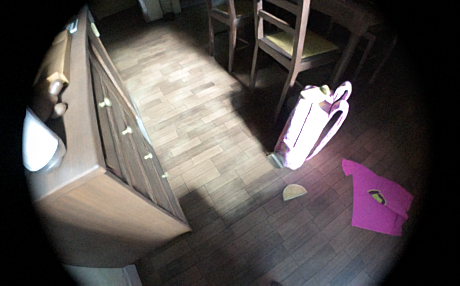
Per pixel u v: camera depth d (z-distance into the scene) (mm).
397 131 1199
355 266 778
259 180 1060
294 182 1042
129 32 2359
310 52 986
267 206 975
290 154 966
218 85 1556
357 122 1261
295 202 978
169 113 1401
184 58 1832
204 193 1034
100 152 272
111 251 519
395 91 1439
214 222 944
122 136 512
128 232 483
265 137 1228
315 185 1024
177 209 755
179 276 808
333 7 816
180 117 1371
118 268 717
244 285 777
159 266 834
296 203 975
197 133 1277
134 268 813
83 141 269
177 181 1083
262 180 1059
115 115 549
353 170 1037
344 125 1251
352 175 1041
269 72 1623
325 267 792
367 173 1037
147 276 808
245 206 982
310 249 844
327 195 987
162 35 2192
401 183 985
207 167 1125
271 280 782
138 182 440
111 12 2976
